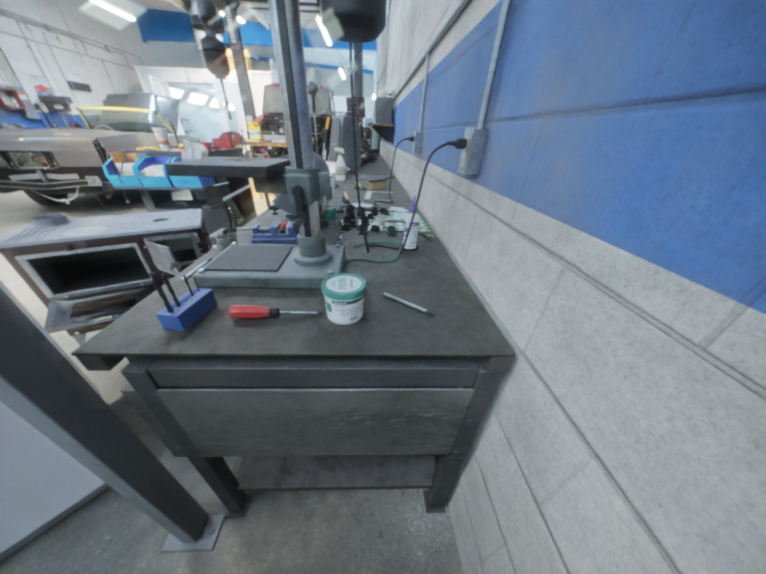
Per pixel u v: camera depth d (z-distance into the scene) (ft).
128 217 4.964
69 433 1.632
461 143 2.375
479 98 2.474
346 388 1.894
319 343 1.754
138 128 19.439
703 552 0.811
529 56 1.711
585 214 1.261
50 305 4.186
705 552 0.807
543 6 1.579
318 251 2.463
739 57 0.743
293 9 1.602
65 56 23.209
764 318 0.692
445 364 1.850
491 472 2.172
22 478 2.480
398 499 3.307
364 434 2.219
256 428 2.128
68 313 4.182
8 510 2.485
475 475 2.484
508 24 1.972
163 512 2.401
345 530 3.033
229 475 2.818
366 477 3.123
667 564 0.907
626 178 1.063
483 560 2.302
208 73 27.943
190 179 6.611
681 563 0.867
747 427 0.720
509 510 1.897
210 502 3.224
